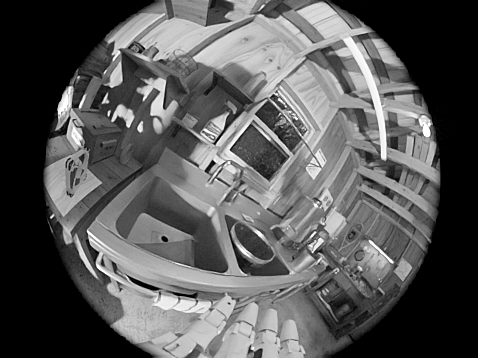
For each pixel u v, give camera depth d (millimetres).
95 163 278
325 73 736
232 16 352
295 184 1158
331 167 1250
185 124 587
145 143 659
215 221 650
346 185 1505
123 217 259
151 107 580
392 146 754
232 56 579
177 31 333
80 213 120
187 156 791
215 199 831
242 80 682
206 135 660
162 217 644
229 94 699
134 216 421
